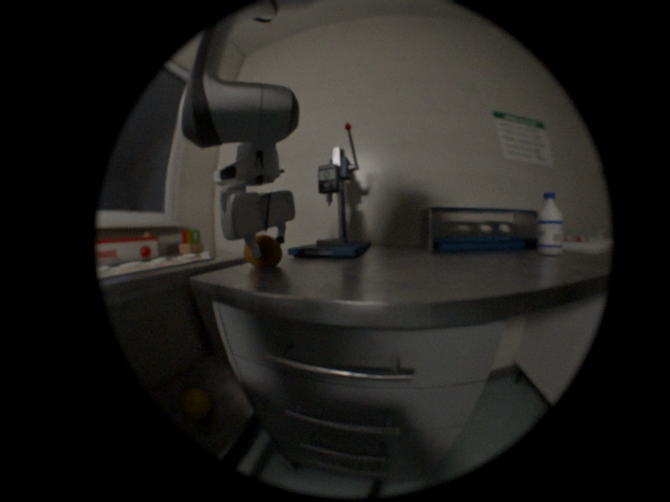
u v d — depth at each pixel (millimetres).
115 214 333
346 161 590
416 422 203
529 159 590
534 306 128
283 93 177
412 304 155
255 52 844
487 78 585
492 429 378
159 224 545
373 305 162
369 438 223
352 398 220
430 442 200
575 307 340
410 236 748
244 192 256
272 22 611
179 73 443
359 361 212
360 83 731
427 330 192
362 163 764
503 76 556
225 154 917
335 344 216
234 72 831
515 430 314
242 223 239
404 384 202
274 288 202
